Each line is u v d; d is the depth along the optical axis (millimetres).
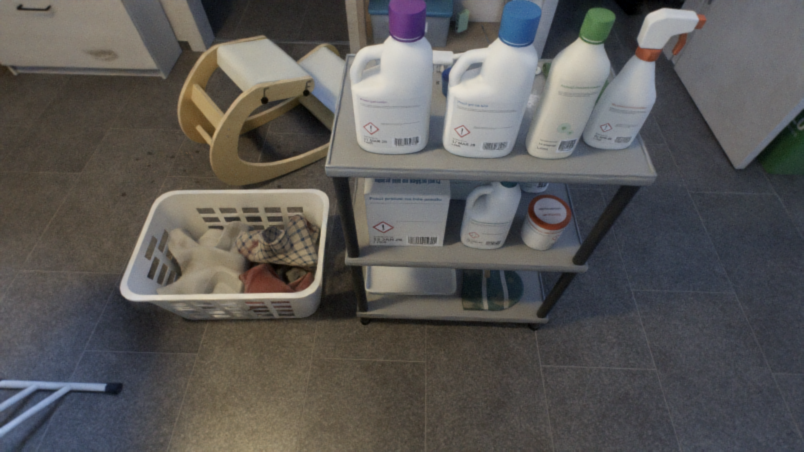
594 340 1417
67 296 1488
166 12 2177
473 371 1353
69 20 1928
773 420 1279
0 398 1291
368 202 948
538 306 1378
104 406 1281
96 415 1266
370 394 1309
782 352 1400
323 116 1982
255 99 1493
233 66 1551
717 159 1908
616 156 811
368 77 701
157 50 2118
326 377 1338
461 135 758
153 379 1328
